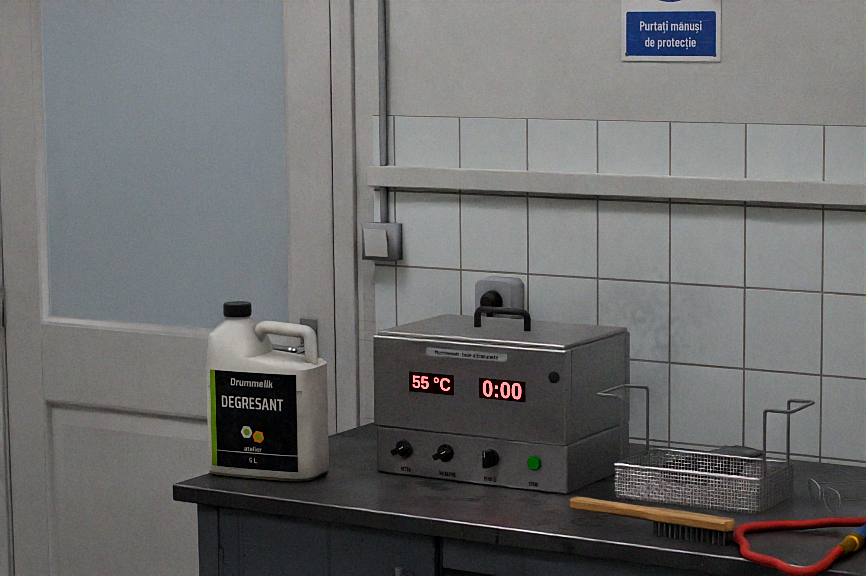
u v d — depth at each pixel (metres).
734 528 3.343
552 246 4.214
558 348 3.678
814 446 3.982
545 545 3.442
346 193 4.431
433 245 4.352
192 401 4.718
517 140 4.226
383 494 3.720
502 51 4.224
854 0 3.848
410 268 4.386
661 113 4.066
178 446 4.757
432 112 4.321
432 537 3.582
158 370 4.756
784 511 3.563
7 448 5.009
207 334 4.681
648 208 4.099
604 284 4.165
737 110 3.987
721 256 4.034
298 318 4.548
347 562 3.676
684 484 3.760
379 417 3.872
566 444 3.689
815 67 3.900
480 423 3.765
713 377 4.070
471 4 4.248
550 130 4.187
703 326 4.069
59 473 4.950
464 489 3.751
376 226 4.372
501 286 4.226
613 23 4.095
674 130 4.053
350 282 4.451
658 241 4.096
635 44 4.074
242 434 3.837
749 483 3.541
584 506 3.488
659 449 3.781
